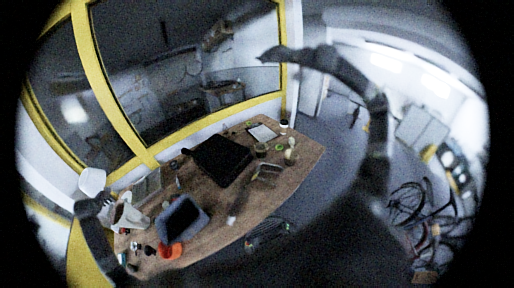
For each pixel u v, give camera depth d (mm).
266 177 516
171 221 270
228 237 298
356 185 148
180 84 3152
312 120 2342
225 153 580
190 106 3574
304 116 2510
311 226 91
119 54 704
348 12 435
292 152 541
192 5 643
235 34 1307
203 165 522
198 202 419
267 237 619
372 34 868
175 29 1140
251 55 1370
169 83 2841
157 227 201
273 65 1197
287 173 519
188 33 1577
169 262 166
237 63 1738
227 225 339
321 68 180
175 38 1550
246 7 802
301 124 2237
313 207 937
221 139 680
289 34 763
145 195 376
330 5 521
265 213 375
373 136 174
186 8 660
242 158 544
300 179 480
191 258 207
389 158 113
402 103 1559
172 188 469
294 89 1181
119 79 1431
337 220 81
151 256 156
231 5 893
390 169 96
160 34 1040
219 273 52
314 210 906
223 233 311
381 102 163
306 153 605
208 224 338
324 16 727
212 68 2731
